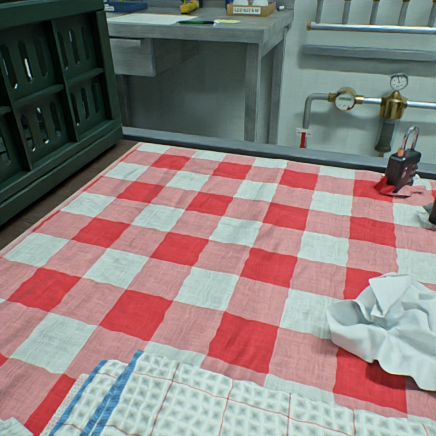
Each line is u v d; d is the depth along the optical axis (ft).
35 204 1.263
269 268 0.992
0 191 1.091
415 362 0.725
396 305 0.830
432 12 4.623
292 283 0.946
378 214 1.194
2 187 1.107
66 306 0.887
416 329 0.775
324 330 0.826
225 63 5.953
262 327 0.834
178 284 0.946
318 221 1.166
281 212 1.208
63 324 0.840
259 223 1.151
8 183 1.127
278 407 0.632
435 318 0.806
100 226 1.152
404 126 5.620
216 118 6.468
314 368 0.750
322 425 0.606
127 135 1.697
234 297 0.904
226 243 1.079
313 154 1.505
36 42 1.505
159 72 4.679
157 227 1.146
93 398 0.669
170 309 0.878
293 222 1.163
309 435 0.594
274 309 0.877
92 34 1.396
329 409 0.627
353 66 5.423
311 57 5.531
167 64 4.841
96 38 1.399
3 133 1.105
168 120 6.768
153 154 1.571
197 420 0.613
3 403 0.694
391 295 0.779
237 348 0.790
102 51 1.420
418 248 1.055
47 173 1.260
